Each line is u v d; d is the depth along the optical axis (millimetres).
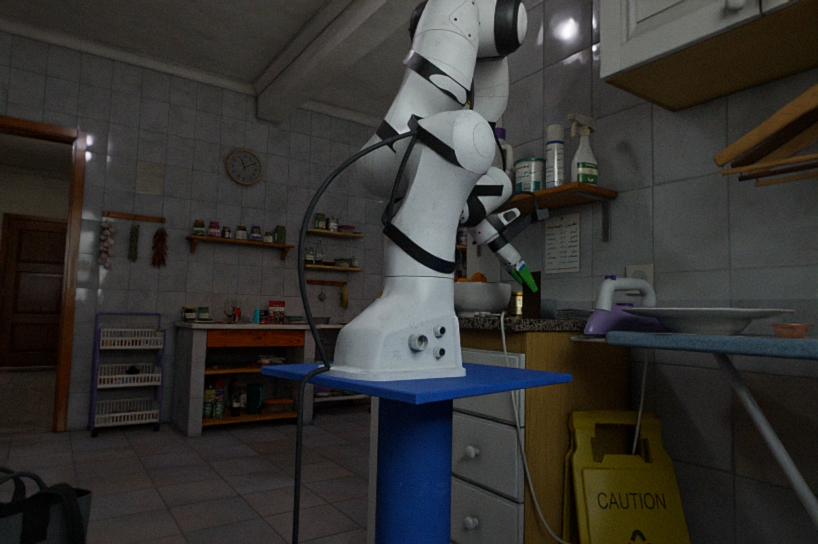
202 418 3814
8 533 1179
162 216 4116
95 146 3877
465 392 622
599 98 1656
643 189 1511
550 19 1845
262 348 4519
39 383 5927
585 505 1229
